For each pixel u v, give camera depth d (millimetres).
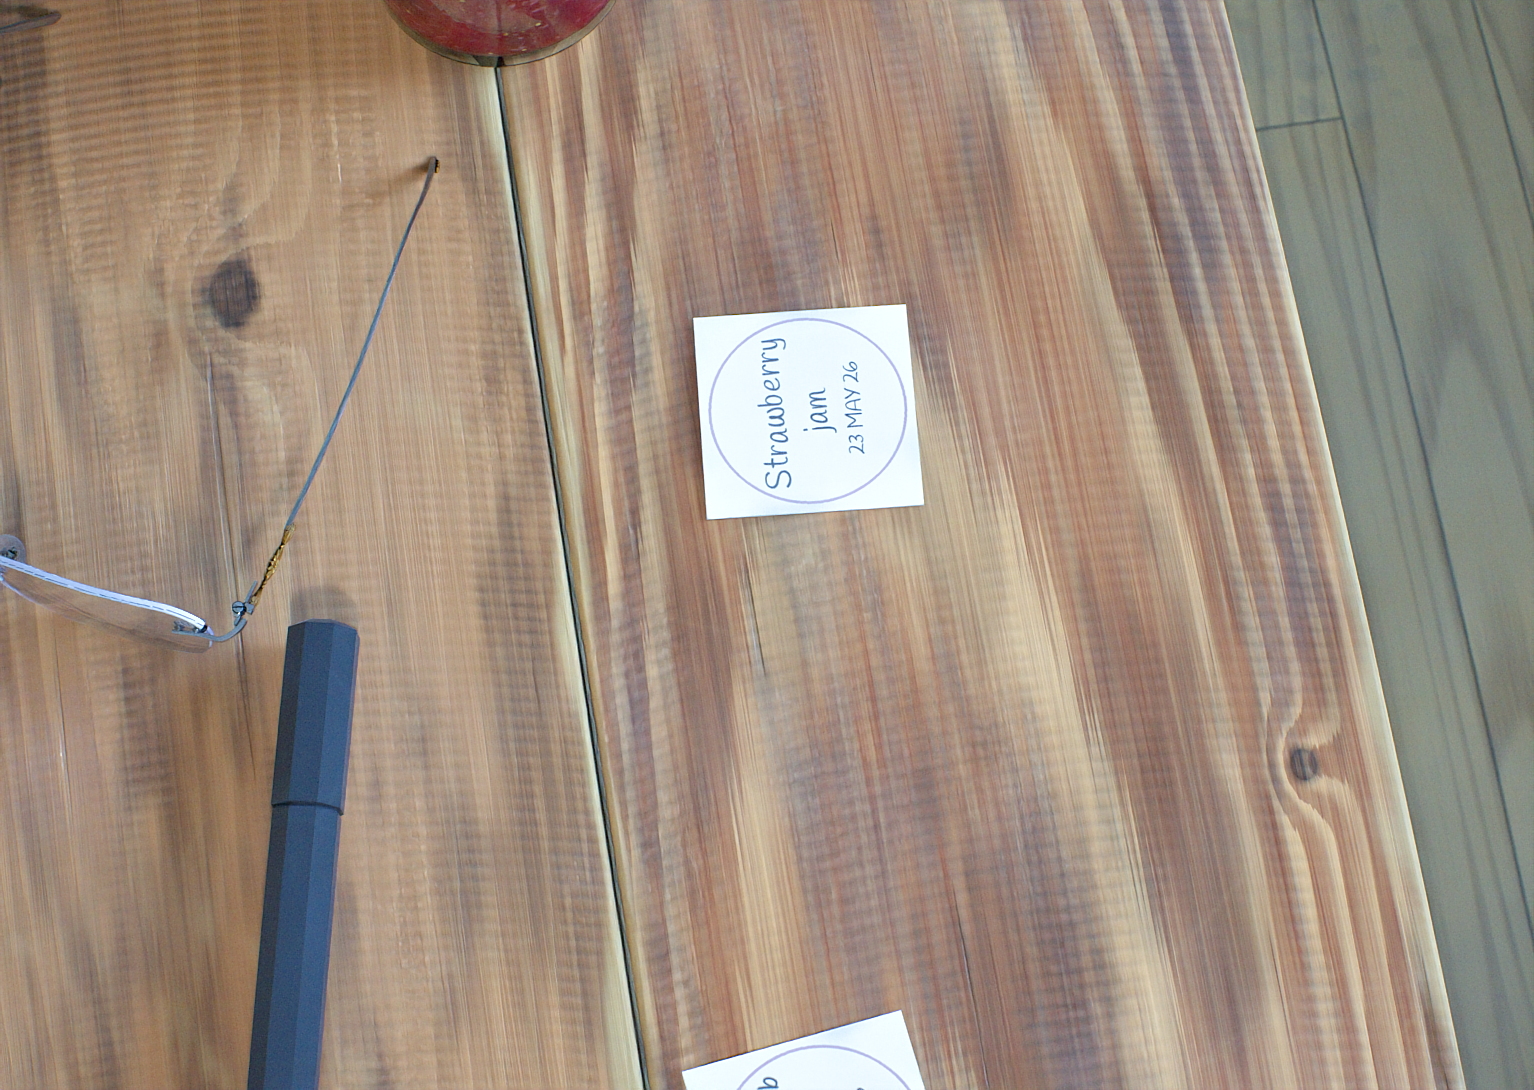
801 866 730
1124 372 767
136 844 732
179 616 711
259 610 750
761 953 723
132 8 801
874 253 777
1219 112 788
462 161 786
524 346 770
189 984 722
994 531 754
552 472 762
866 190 782
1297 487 757
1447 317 1586
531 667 745
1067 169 784
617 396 766
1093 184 782
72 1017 719
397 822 734
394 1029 718
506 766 738
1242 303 772
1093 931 724
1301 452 760
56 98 793
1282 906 725
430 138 788
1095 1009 718
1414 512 1553
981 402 765
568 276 776
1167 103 789
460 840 732
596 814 734
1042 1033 717
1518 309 1587
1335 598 749
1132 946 723
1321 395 1573
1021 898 727
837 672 744
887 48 795
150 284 776
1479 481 1558
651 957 723
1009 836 731
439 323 772
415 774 737
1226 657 744
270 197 783
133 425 765
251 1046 706
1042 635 746
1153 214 780
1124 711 740
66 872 730
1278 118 1621
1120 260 776
